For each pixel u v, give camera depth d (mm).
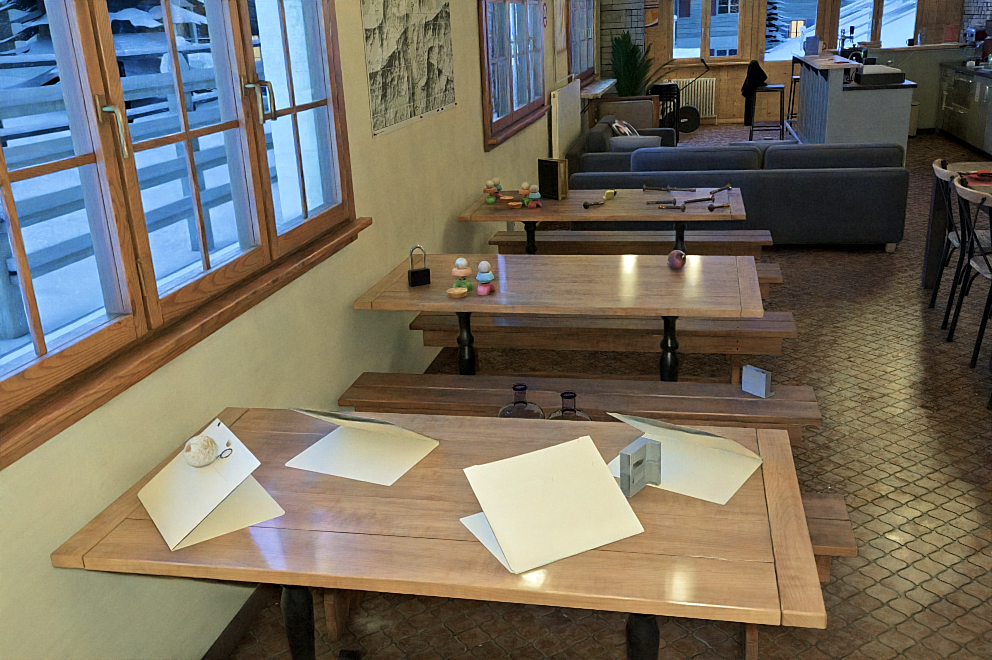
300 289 3184
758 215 6860
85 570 2102
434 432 2373
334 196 3447
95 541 1942
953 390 4354
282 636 2824
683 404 3209
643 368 4805
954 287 5078
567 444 1978
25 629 1923
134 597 2288
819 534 2387
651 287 3534
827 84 9842
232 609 2774
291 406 3137
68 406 1900
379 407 3383
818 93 10581
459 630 2808
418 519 1961
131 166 2170
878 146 6720
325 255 3318
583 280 3672
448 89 4966
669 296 3411
